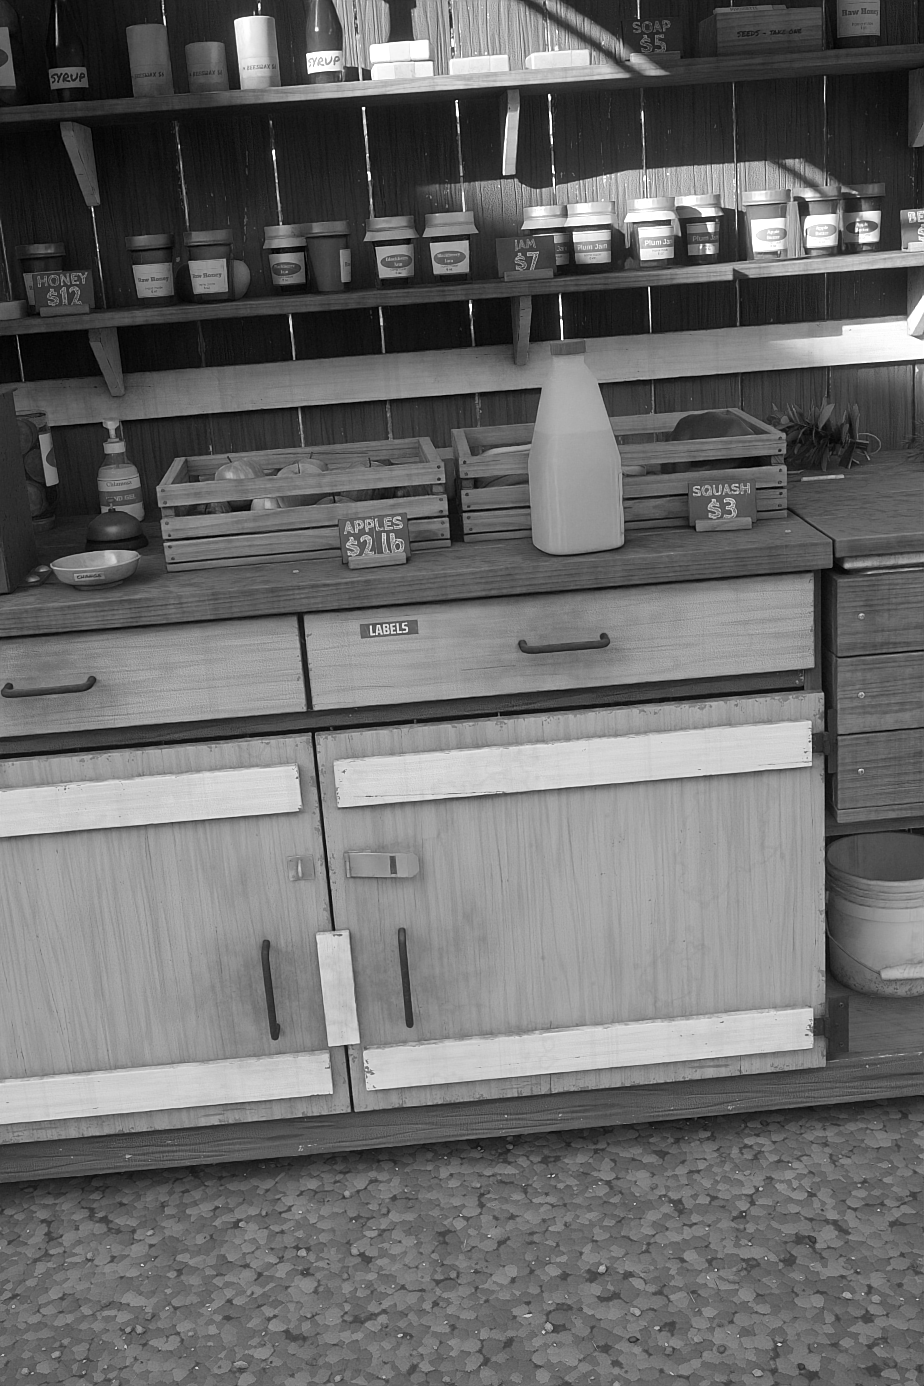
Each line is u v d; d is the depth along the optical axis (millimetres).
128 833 1947
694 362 2439
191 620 1856
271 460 2185
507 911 2009
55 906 1969
